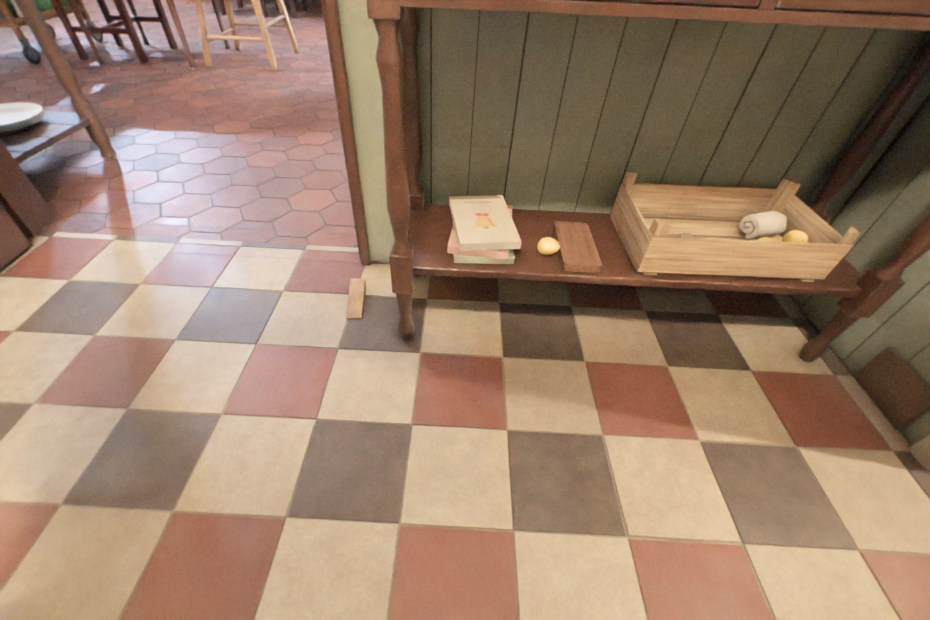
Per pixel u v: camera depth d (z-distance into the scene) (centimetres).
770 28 80.6
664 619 63.8
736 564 69.6
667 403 92.3
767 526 74.2
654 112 92.2
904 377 87.7
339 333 104.2
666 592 66.4
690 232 100.2
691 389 95.2
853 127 92.6
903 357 89.2
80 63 261.8
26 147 139.0
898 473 82.2
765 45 82.7
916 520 75.7
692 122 93.3
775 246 82.9
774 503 77.1
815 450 85.2
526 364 99.0
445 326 107.1
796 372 99.9
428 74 88.8
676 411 90.8
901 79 82.7
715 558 70.2
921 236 77.1
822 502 77.5
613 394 93.5
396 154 69.8
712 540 72.2
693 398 93.4
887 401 90.9
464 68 87.7
